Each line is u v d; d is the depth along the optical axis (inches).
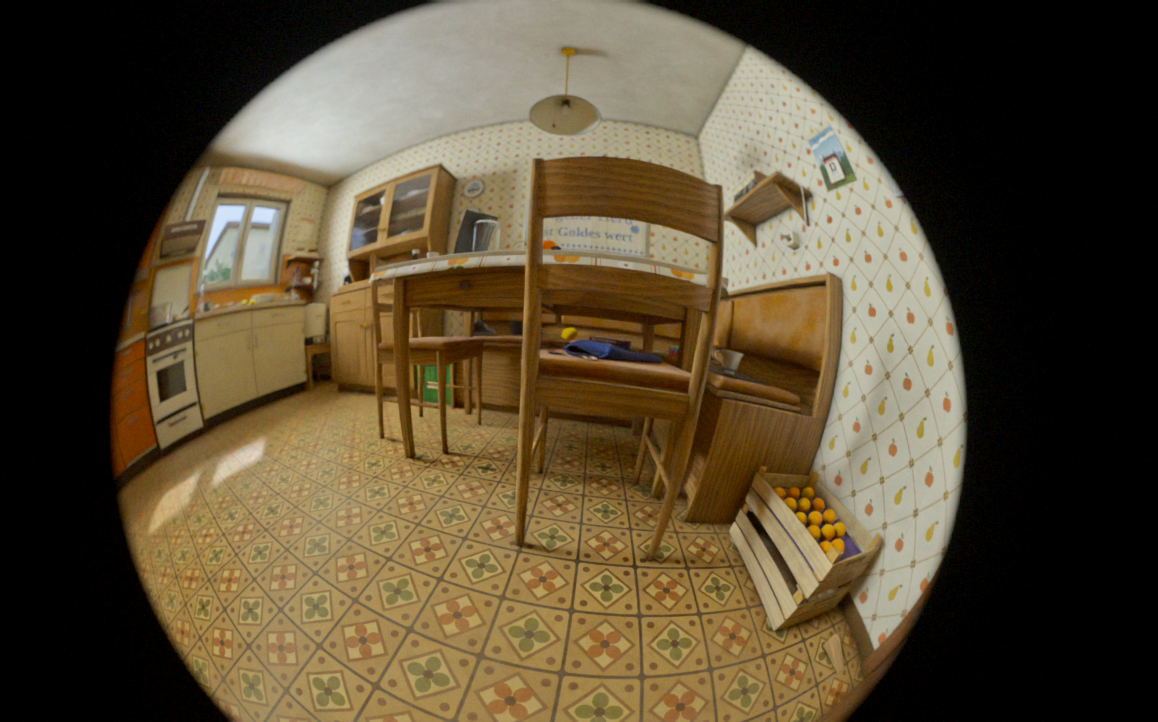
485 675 12.40
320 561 18.16
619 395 20.39
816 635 8.72
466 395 60.64
